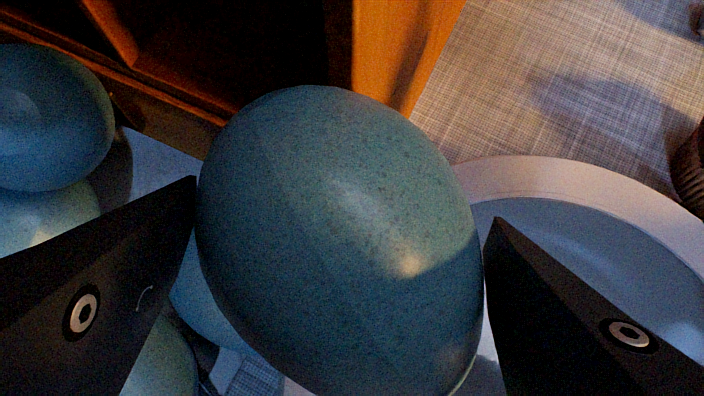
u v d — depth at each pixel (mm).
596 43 312
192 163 284
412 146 96
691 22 318
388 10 139
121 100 240
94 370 79
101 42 208
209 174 98
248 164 91
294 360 95
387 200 88
